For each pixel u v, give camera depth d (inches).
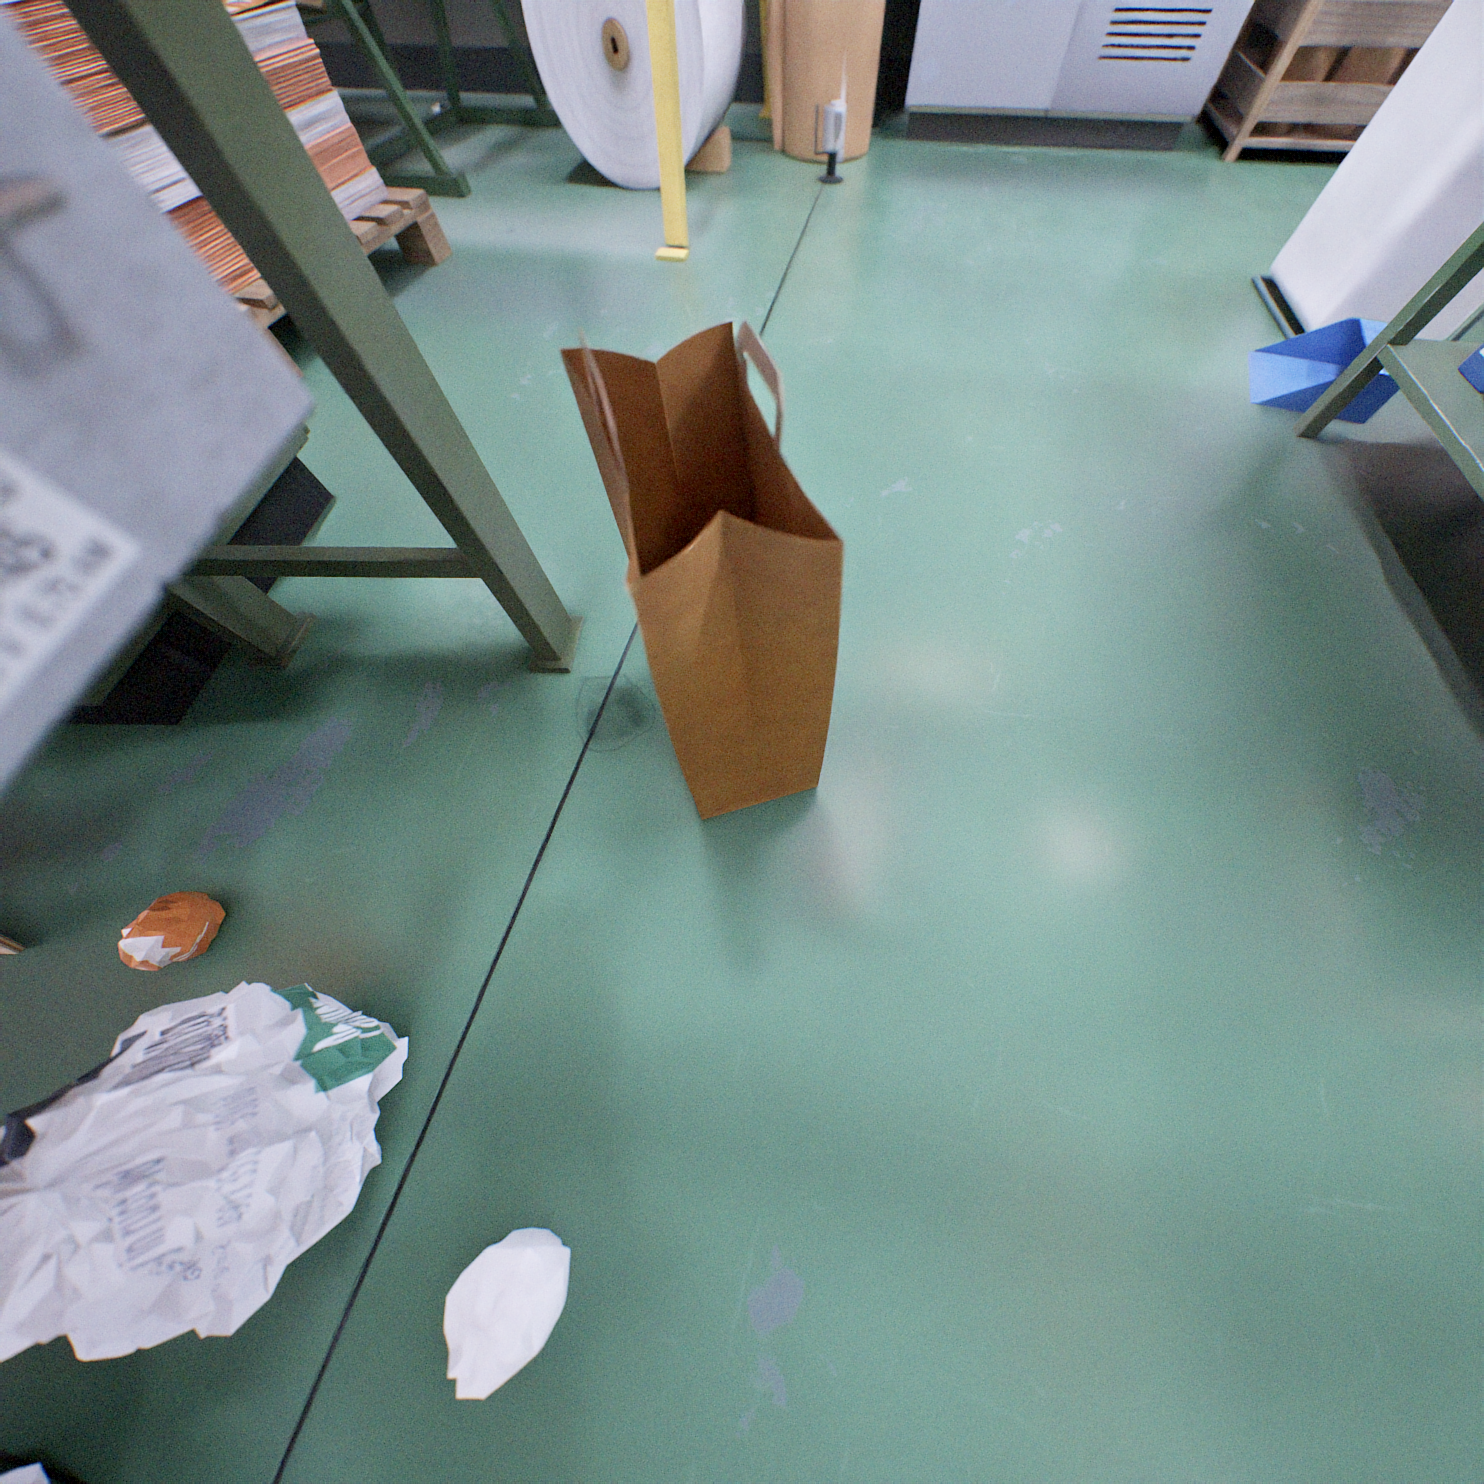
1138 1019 21.50
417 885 24.55
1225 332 49.78
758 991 22.17
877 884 24.34
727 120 86.99
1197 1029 21.30
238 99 12.08
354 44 95.16
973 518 36.97
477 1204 18.84
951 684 29.91
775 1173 19.18
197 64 11.23
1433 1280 17.60
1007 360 47.65
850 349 48.95
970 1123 19.85
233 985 22.51
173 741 28.60
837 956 22.82
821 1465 15.76
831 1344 17.01
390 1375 16.78
